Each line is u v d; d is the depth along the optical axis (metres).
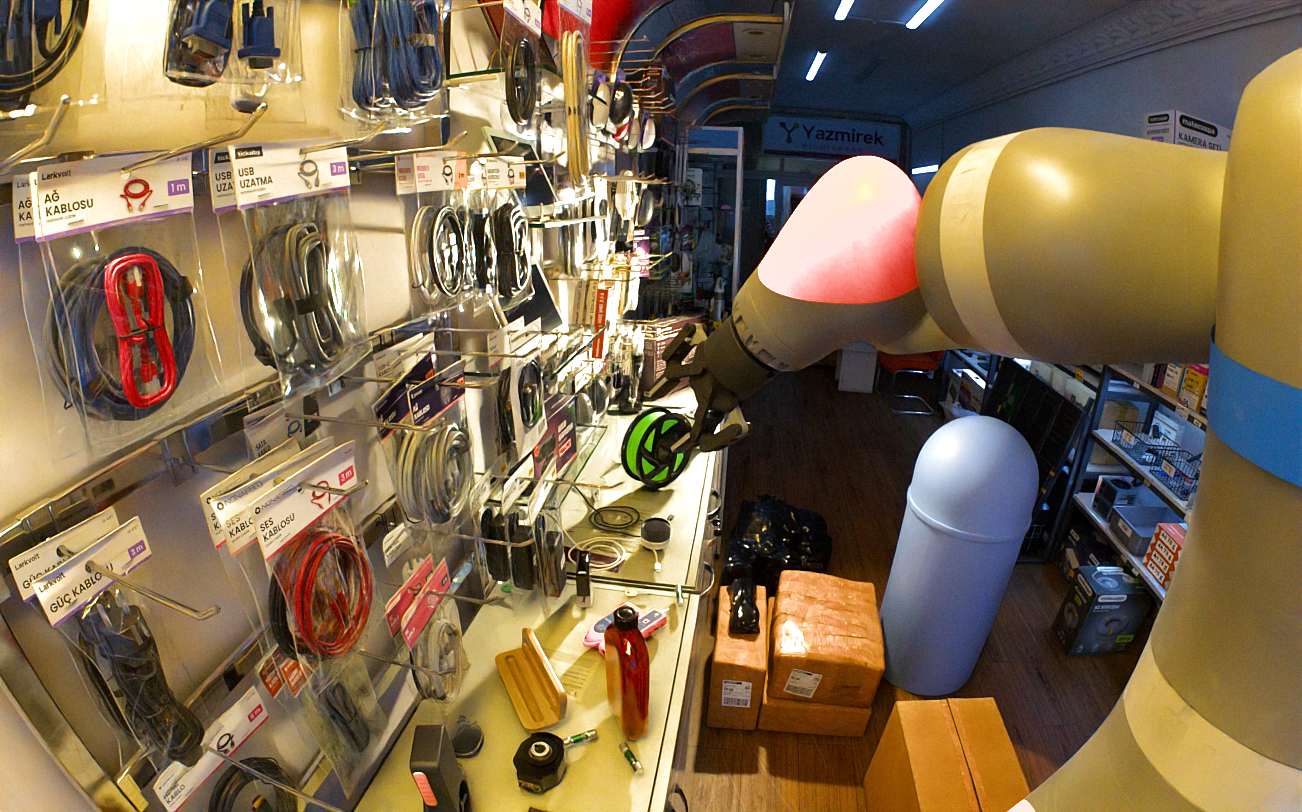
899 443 4.195
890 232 0.397
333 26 0.531
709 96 3.494
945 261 0.287
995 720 1.326
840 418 4.670
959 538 1.696
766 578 2.361
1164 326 0.207
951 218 0.276
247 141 0.453
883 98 5.855
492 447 1.154
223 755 0.368
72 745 0.249
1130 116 2.334
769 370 0.544
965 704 1.397
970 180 0.265
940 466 1.742
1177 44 1.778
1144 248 0.200
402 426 0.485
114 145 0.305
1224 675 0.127
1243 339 0.113
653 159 2.755
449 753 0.568
